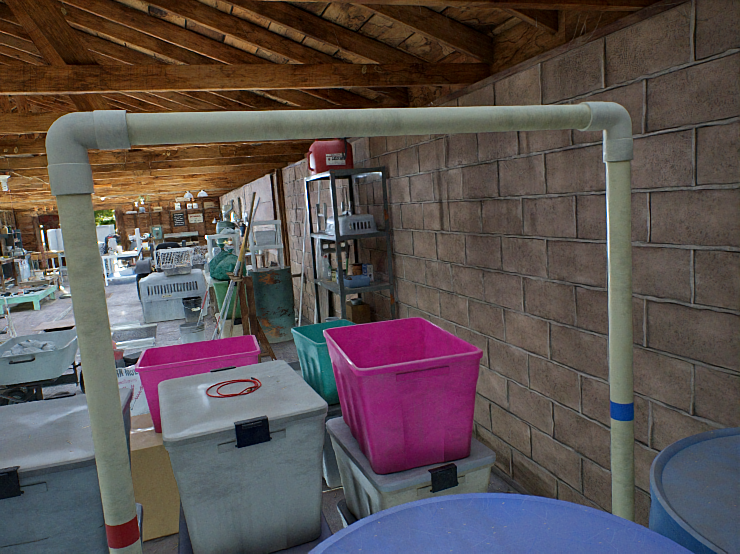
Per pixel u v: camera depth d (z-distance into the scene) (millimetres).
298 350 3678
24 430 1776
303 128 1160
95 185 9085
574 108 1380
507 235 2997
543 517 837
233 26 3792
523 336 2968
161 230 20884
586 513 831
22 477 1488
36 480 1502
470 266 3417
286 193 8687
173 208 21042
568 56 2388
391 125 1223
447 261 3721
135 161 5925
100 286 1073
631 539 770
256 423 1686
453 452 1994
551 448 2846
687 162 1906
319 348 3268
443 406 1947
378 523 851
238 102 5678
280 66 2789
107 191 12433
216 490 1710
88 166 1048
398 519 861
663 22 1931
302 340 3522
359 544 805
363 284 4614
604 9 1979
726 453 1029
